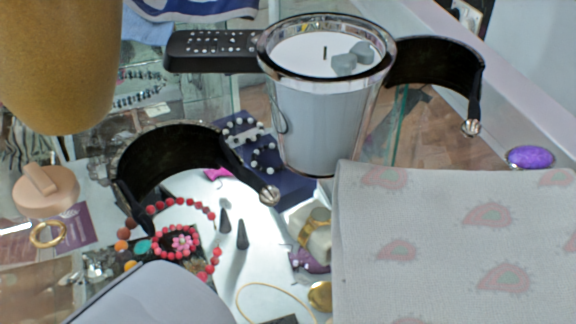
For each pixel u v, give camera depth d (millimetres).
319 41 373
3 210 1408
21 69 367
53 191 377
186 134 386
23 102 397
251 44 493
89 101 417
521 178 372
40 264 1482
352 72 344
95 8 363
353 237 346
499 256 332
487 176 375
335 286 321
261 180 364
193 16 565
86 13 358
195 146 393
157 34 545
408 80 475
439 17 562
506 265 327
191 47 493
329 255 663
